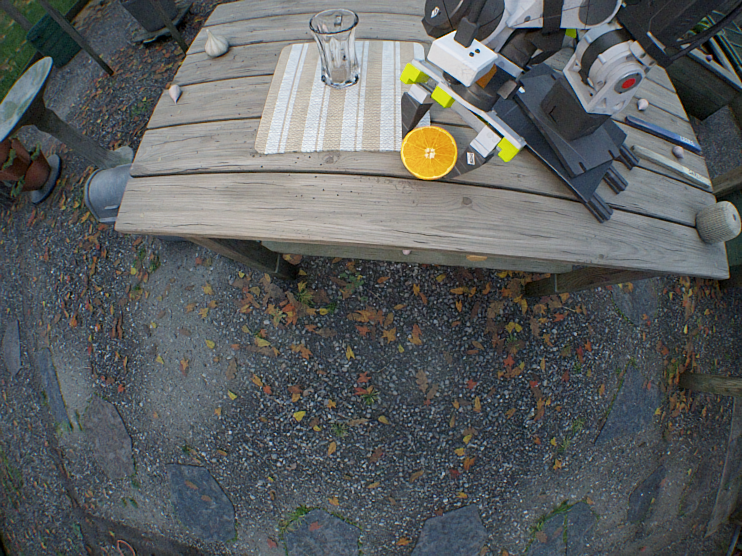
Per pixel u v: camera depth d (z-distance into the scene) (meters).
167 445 0.979
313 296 1.129
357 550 0.906
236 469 0.979
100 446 0.935
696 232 0.353
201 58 0.401
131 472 0.923
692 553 0.790
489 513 0.958
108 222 0.775
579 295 1.160
